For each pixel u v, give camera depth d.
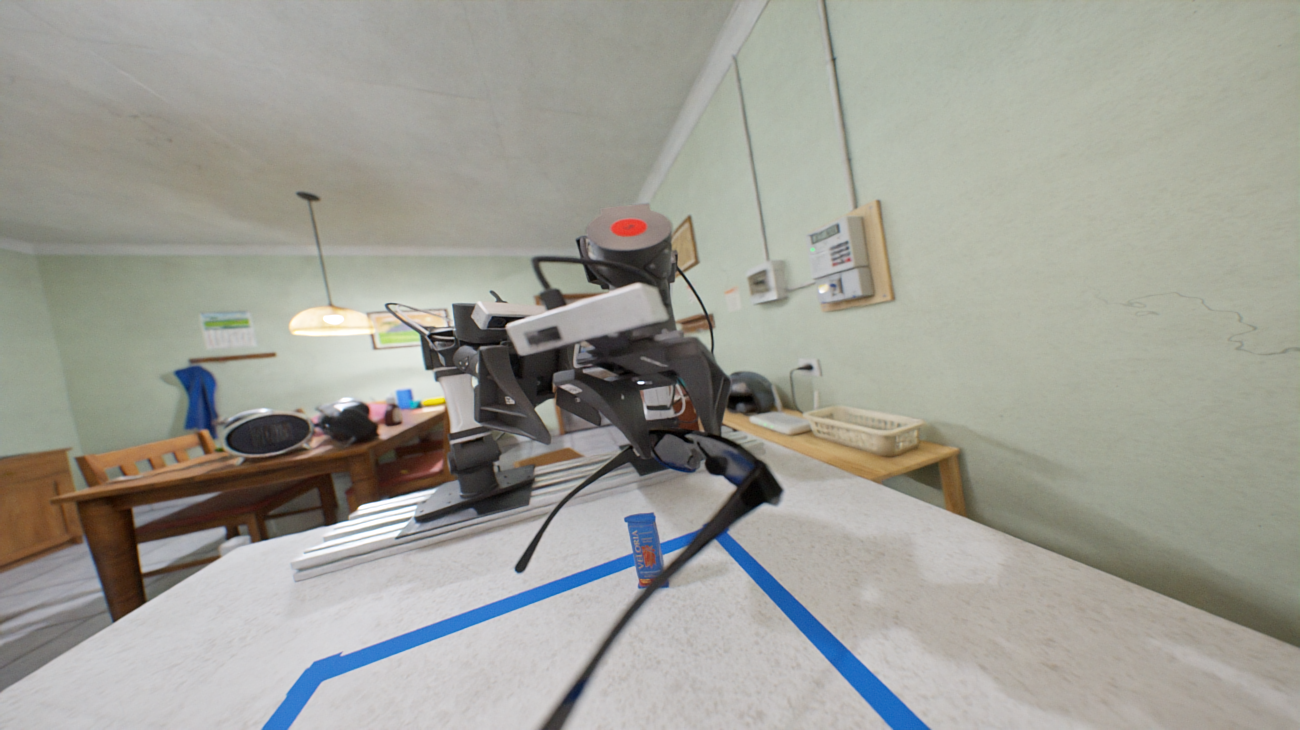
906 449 0.681
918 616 0.277
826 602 0.301
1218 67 0.368
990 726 0.199
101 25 0.884
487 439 0.543
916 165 0.668
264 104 1.184
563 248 3.115
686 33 1.075
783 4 0.905
